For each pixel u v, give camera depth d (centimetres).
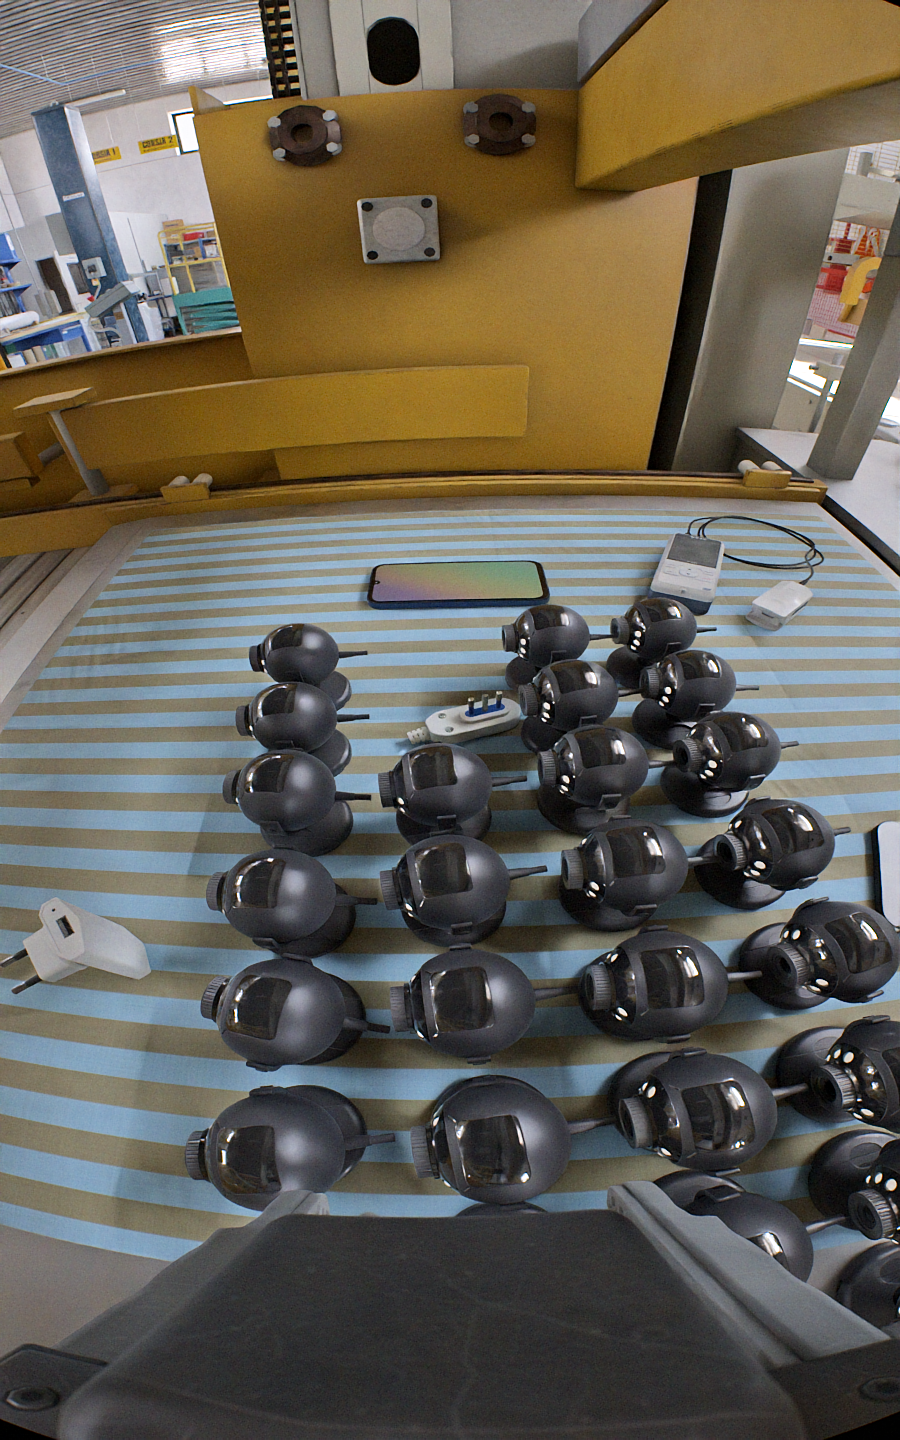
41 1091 22.3
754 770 28.4
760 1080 17.3
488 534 59.4
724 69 15.1
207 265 710.2
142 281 797.5
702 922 28.4
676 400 70.4
